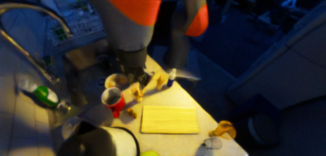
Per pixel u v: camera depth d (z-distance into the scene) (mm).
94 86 672
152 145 361
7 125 208
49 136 319
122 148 206
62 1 1025
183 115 436
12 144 199
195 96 1550
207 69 1944
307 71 726
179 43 701
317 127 614
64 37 635
